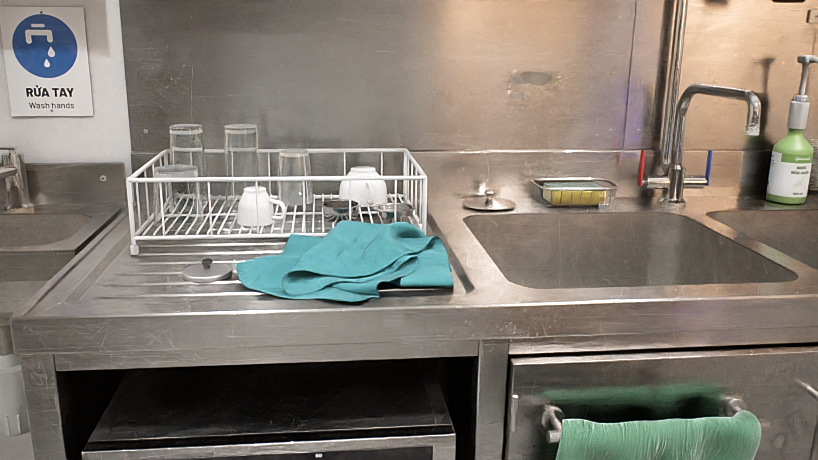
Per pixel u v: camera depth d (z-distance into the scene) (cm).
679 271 141.9
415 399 101.1
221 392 102.2
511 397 95.3
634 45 147.7
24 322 85.2
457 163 148.6
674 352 97.9
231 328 88.4
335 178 112.9
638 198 153.8
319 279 99.1
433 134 147.6
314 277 99.5
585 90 149.0
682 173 146.3
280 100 142.3
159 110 140.0
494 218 139.3
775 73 152.8
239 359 91.4
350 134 145.6
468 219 137.5
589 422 92.8
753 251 117.8
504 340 94.8
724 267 126.3
